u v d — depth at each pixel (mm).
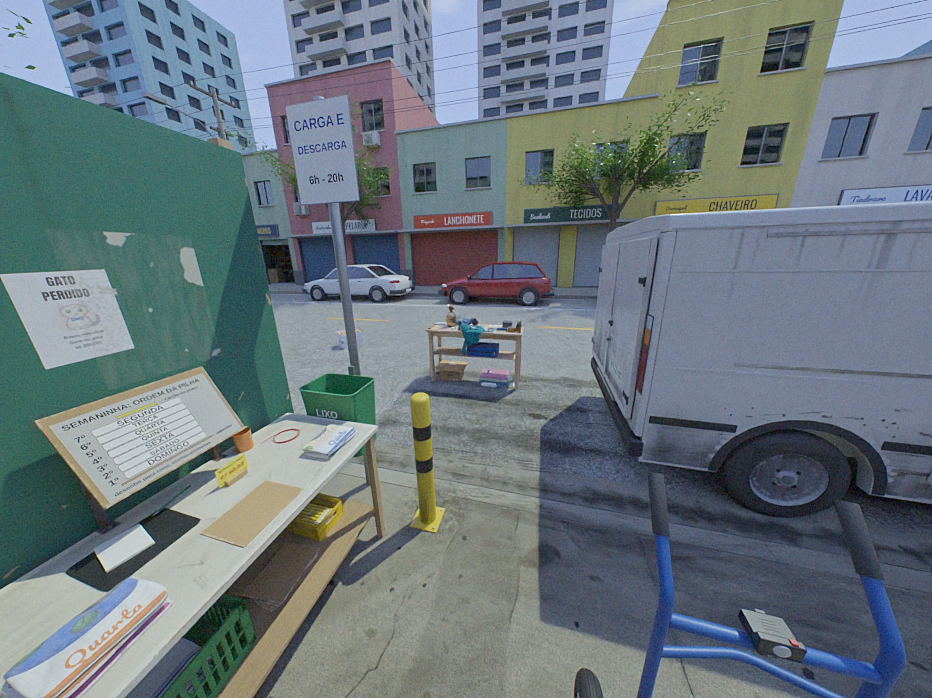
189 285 1251
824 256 1402
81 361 966
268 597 1261
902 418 1492
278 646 1113
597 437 2656
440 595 1442
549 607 1384
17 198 834
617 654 1217
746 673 1156
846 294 1418
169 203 1171
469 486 2120
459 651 1236
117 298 1041
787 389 1590
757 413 1661
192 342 1273
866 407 1519
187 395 1181
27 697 580
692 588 1450
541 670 1175
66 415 906
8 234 823
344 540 1526
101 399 981
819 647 1227
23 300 852
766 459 1753
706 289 1564
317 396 1663
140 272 1097
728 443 1740
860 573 526
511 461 2369
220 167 1346
